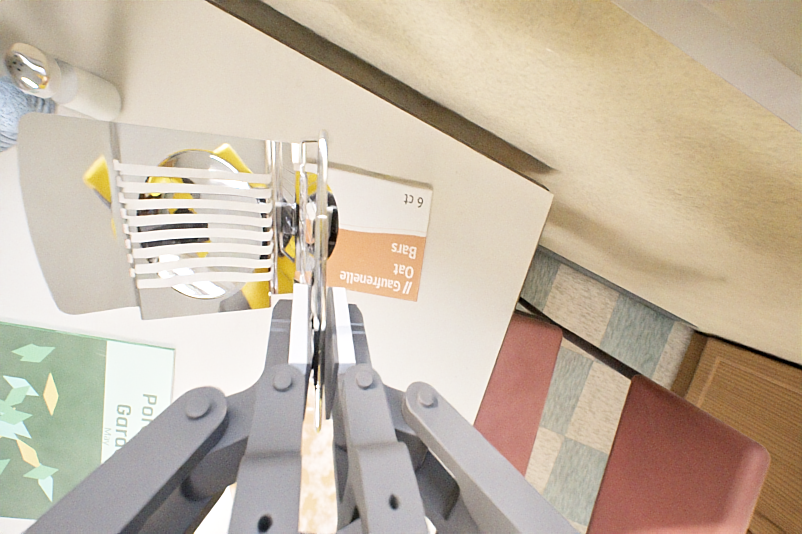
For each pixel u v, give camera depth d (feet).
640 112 0.796
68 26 1.041
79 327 1.161
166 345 1.204
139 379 1.193
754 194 0.897
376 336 1.292
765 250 1.187
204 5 1.076
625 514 1.712
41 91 0.839
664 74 0.657
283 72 1.130
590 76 0.759
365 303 1.270
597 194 1.425
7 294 1.121
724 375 3.674
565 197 1.662
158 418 0.212
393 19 0.904
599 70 0.728
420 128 1.208
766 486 3.101
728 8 0.304
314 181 0.613
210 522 1.313
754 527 3.083
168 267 1.169
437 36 0.885
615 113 0.844
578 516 4.504
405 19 0.879
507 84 0.947
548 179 1.530
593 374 4.238
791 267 1.220
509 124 1.181
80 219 0.477
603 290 4.097
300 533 0.190
